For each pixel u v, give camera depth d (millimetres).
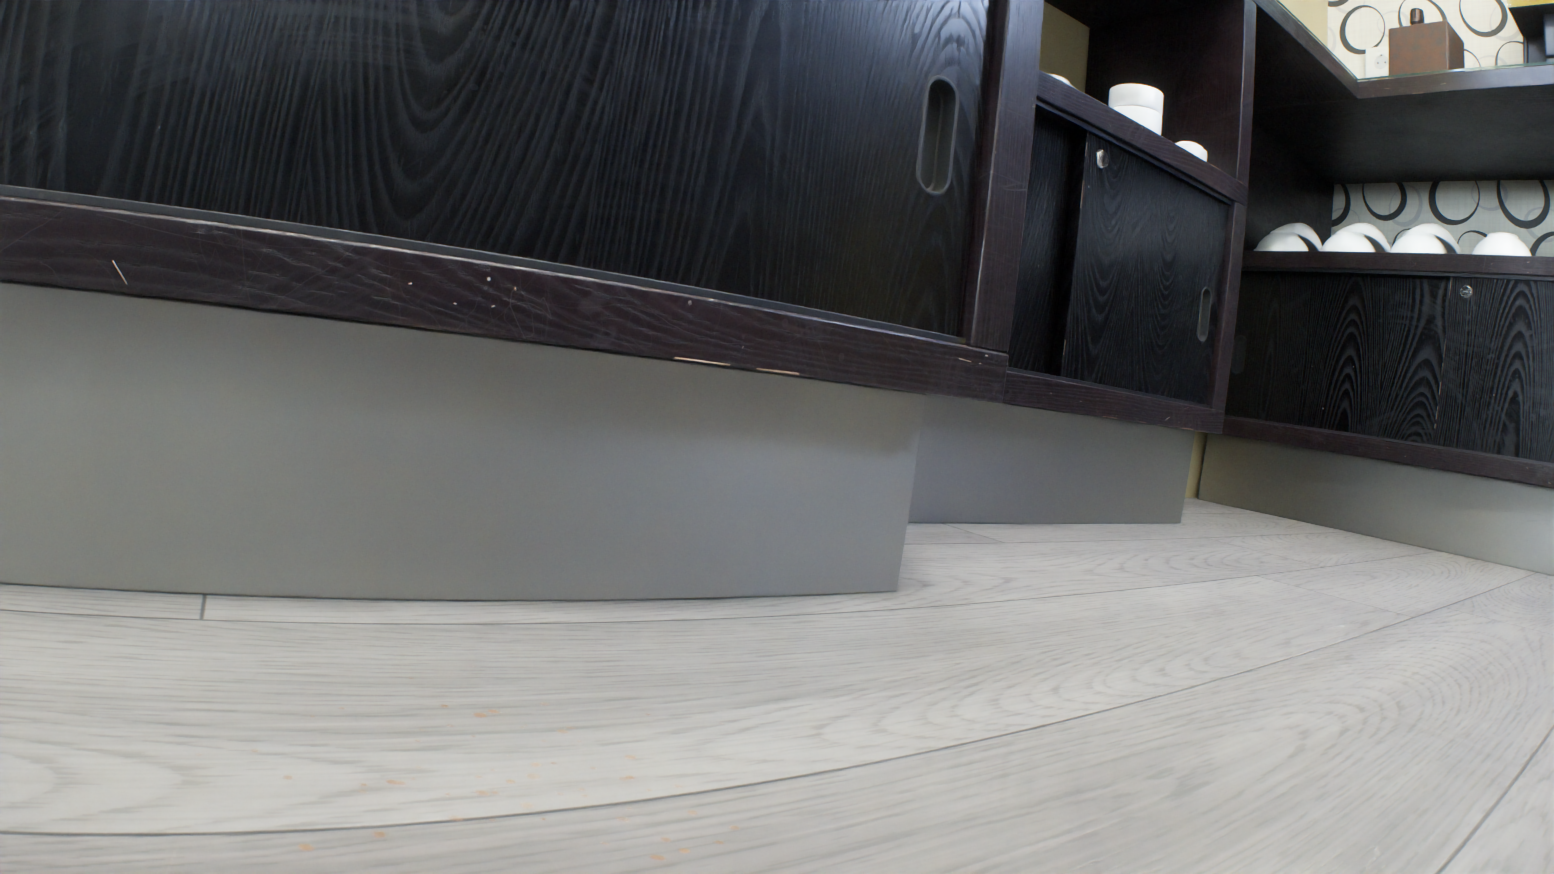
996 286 599
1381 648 603
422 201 404
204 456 392
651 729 348
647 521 530
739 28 482
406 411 446
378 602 445
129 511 373
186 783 232
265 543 413
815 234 527
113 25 314
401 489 449
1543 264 1168
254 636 362
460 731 314
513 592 490
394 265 390
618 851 251
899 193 558
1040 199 1025
